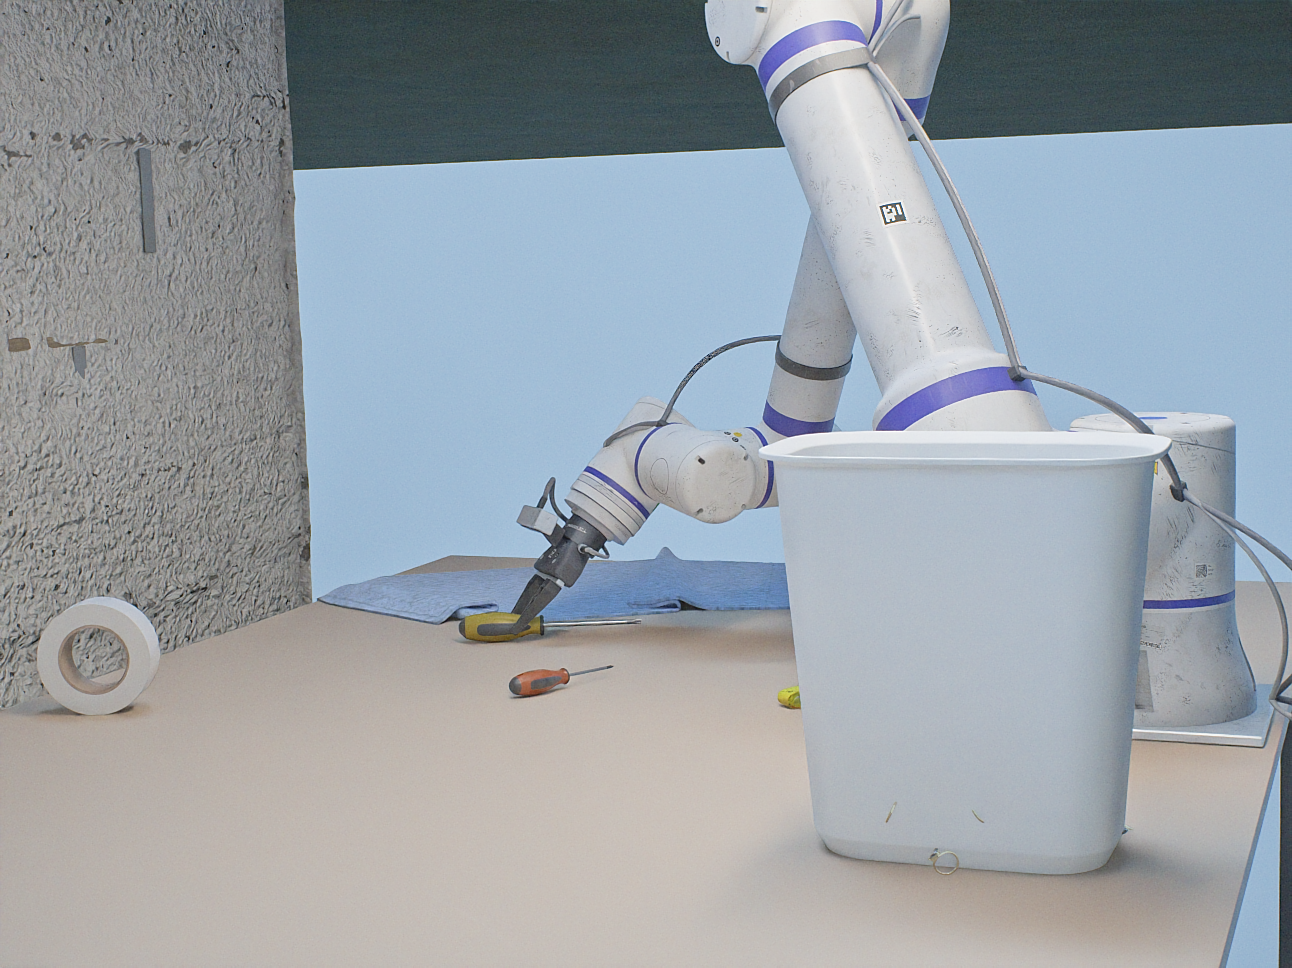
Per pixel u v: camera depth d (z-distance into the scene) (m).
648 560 3.002
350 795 1.768
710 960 1.336
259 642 2.478
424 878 1.528
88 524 2.824
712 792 1.743
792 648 2.346
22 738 2.015
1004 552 1.451
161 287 2.994
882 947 1.350
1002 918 1.401
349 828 1.666
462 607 2.630
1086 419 1.955
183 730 2.029
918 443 1.635
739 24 2.054
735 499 2.338
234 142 3.160
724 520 2.339
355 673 2.279
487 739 1.955
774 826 1.636
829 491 1.489
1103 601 1.445
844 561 1.495
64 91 2.752
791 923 1.403
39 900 1.503
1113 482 1.428
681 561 2.970
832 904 1.441
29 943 1.408
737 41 2.061
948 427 1.827
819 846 1.579
